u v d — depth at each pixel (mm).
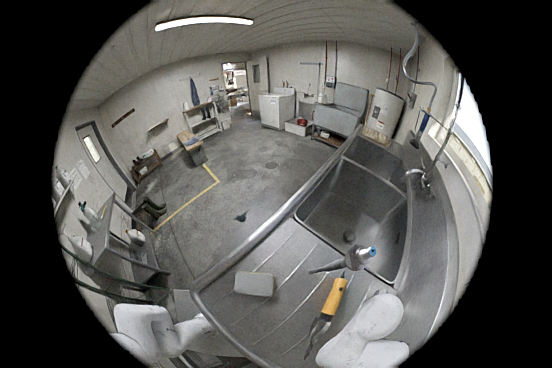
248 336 170
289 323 203
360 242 617
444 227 112
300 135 2789
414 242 255
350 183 738
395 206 526
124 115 1120
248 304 249
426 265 123
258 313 229
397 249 322
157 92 1527
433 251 122
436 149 266
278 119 2749
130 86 858
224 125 3275
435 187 227
